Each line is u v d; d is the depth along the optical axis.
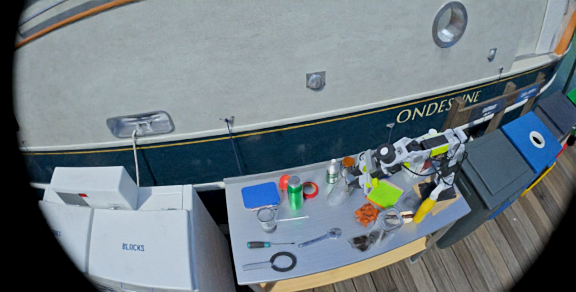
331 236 1.063
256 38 1.356
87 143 1.419
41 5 0.831
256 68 1.454
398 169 0.894
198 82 1.410
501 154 1.370
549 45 2.449
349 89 1.697
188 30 1.234
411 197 1.218
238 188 1.297
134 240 0.875
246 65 1.428
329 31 1.433
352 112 1.802
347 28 1.448
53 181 0.862
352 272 1.349
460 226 1.392
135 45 1.187
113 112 1.357
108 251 0.779
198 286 0.797
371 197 1.219
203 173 1.829
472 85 2.021
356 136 1.976
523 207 1.738
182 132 1.573
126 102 1.348
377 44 1.555
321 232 1.096
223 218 2.289
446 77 1.881
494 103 1.406
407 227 1.077
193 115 1.523
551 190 1.764
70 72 1.119
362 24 1.455
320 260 0.976
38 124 1.190
